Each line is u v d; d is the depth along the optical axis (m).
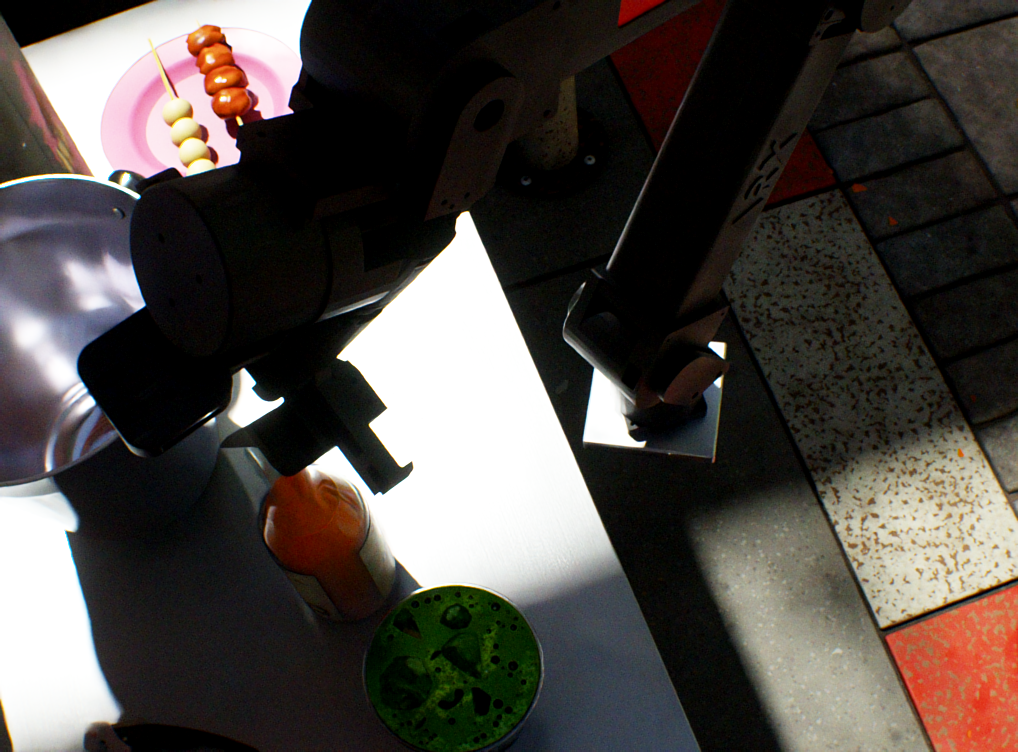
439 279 0.935
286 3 1.075
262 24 1.066
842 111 1.860
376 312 0.526
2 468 0.824
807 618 1.521
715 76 0.641
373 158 0.456
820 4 0.581
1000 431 1.610
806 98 0.639
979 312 1.689
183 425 0.483
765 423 1.641
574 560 0.830
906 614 1.512
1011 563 1.527
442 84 0.419
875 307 1.704
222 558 0.851
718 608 1.537
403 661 0.695
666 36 1.945
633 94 1.899
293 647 0.819
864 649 1.497
